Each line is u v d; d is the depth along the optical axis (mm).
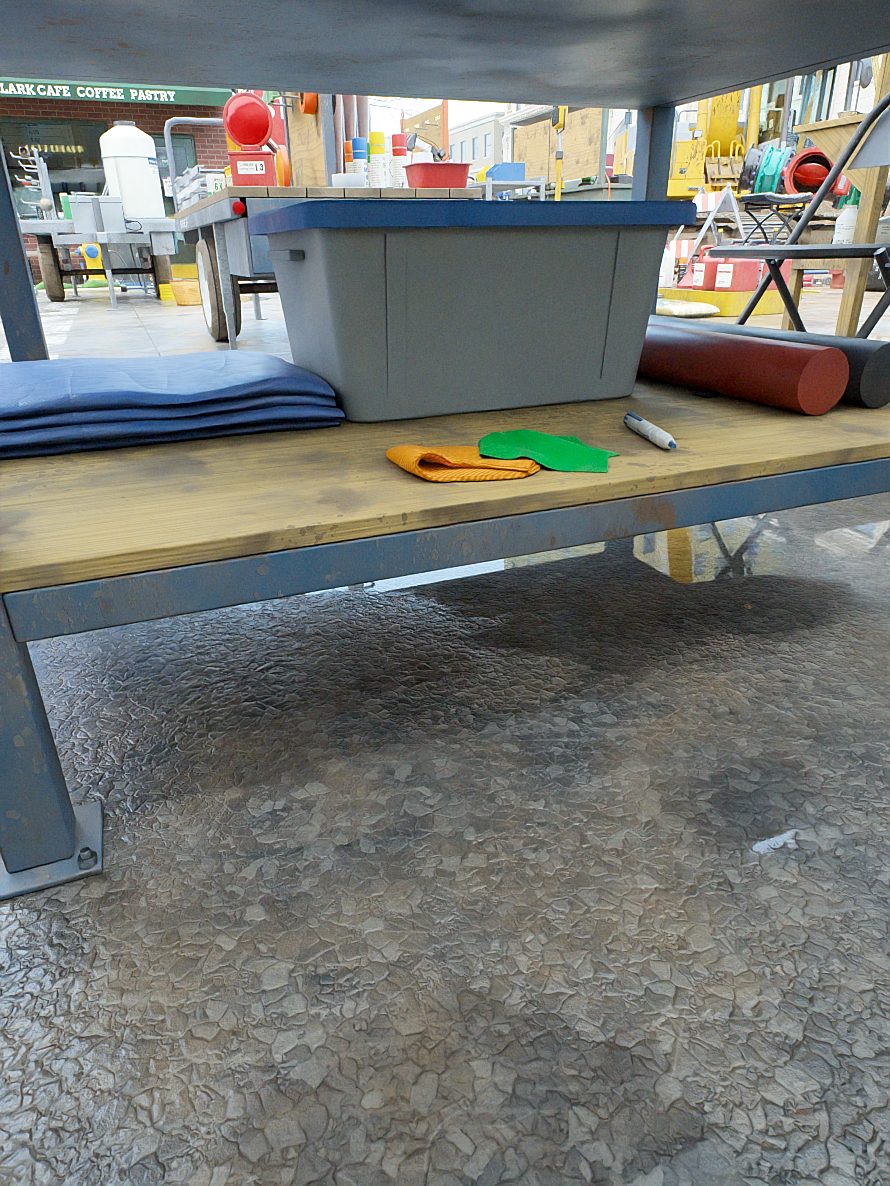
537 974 517
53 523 601
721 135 12364
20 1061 467
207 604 580
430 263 855
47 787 583
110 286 6433
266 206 2754
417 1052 468
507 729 778
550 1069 457
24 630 536
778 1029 478
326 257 828
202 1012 495
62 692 859
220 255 3274
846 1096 440
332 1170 409
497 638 959
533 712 806
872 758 725
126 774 722
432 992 505
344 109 4028
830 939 538
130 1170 411
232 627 999
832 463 777
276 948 539
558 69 1059
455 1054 466
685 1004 494
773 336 1057
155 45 897
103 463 769
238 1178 406
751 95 12067
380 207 790
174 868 611
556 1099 441
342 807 674
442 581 1125
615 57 997
